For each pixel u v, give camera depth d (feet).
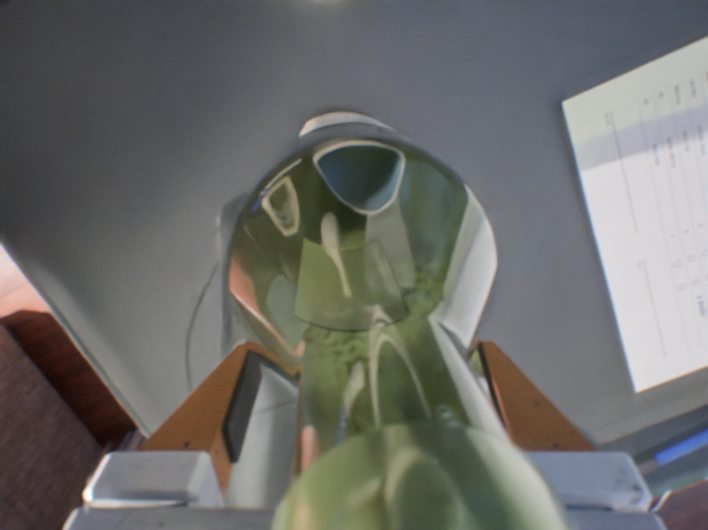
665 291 1.073
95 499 0.326
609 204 0.995
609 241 1.024
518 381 0.409
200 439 0.371
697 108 0.937
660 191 0.992
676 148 0.962
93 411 4.056
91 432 4.127
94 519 0.289
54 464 3.477
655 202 0.999
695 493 4.703
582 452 0.337
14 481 3.132
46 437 3.509
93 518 0.289
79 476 3.639
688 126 0.948
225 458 0.395
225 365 0.448
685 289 1.074
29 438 3.373
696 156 0.970
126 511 0.292
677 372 1.149
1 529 2.851
